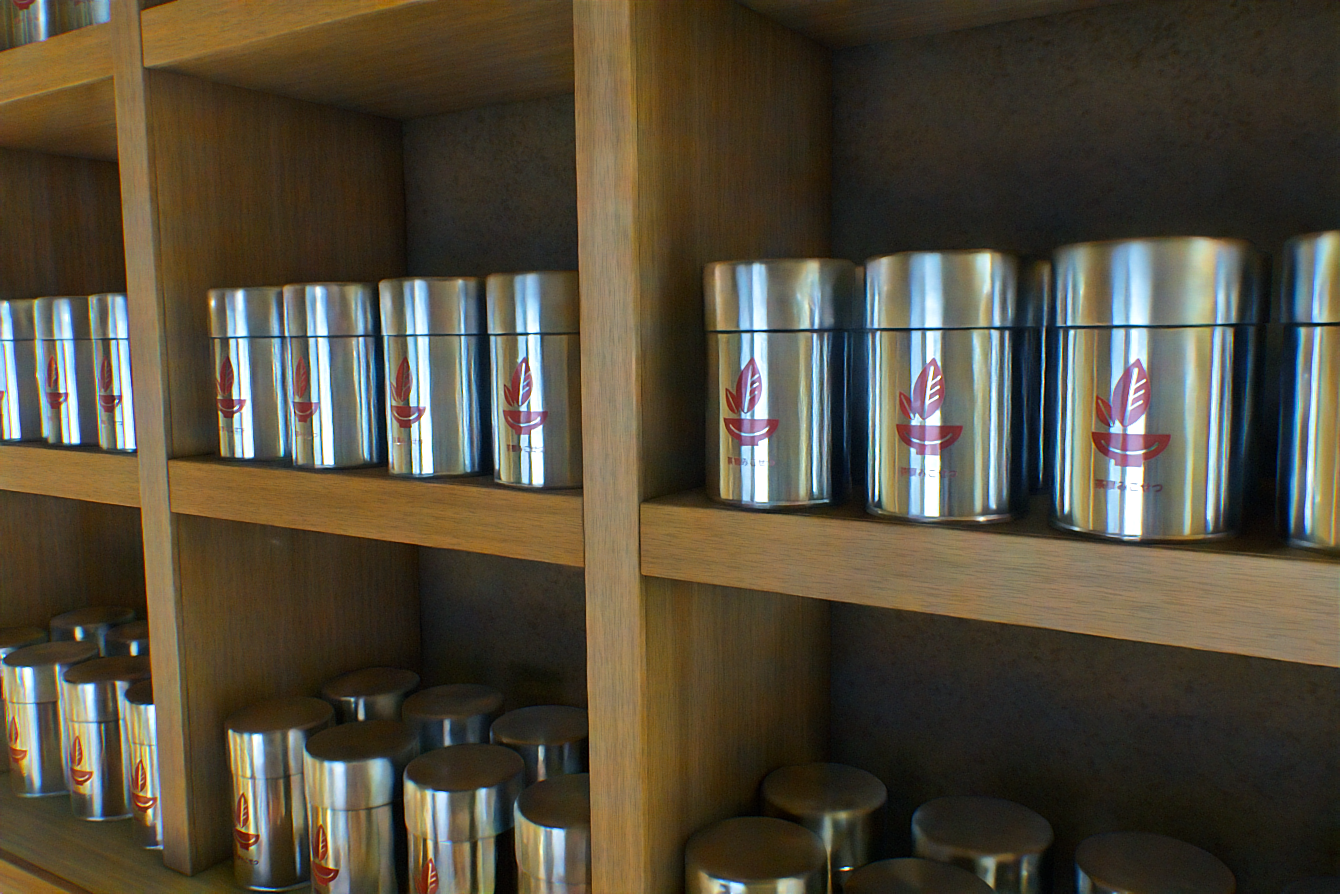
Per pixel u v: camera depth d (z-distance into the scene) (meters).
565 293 0.508
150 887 0.685
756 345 0.448
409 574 0.845
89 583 0.990
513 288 0.511
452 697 0.720
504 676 0.816
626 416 0.477
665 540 0.473
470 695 0.724
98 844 0.744
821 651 0.652
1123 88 0.547
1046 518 0.424
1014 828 0.522
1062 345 0.391
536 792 0.571
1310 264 0.349
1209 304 0.361
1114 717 0.578
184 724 0.687
